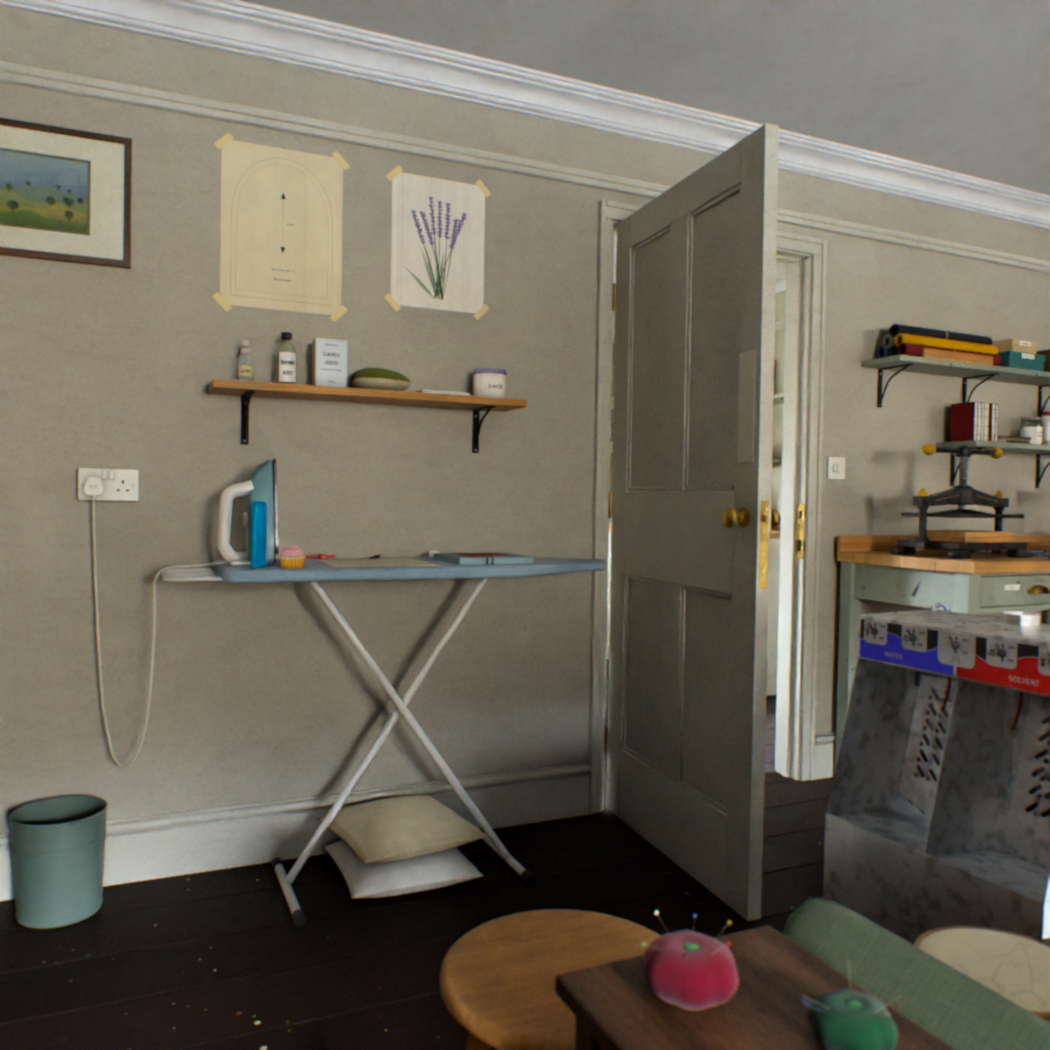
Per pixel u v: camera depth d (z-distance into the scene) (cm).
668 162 300.1
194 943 203.4
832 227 328.8
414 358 265.1
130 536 234.2
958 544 294.2
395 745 266.3
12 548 222.9
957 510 310.3
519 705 283.0
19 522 223.4
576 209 286.1
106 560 232.0
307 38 243.9
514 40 250.7
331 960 197.3
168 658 239.1
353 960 197.3
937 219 353.5
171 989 184.0
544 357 283.0
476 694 276.8
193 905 222.4
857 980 89.7
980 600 283.7
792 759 334.2
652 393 269.4
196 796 243.1
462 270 270.5
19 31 219.8
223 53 240.0
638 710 276.9
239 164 242.6
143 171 232.7
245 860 247.2
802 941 97.5
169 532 238.2
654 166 297.8
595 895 232.2
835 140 315.8
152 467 236.0
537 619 284.8
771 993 80.3
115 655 233.6
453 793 272.6
